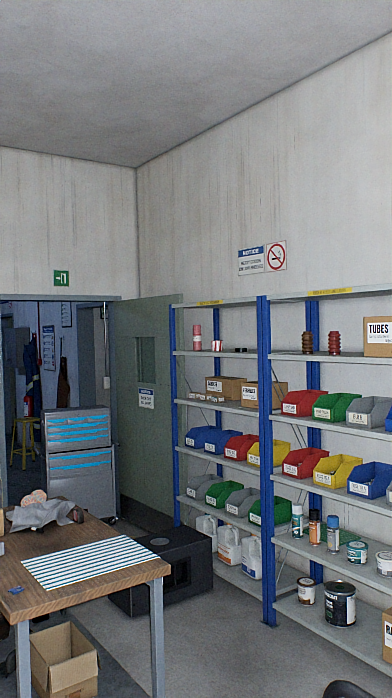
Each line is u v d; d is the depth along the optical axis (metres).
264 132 3.858
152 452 4.789
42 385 7.887
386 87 3.037
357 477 2.926
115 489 5.488
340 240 3.344
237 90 3.683
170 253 4.932
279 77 3.507
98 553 2.365
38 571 2.201
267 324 3.254
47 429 4.922
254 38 3.028
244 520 3.597
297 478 3.176
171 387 4.158
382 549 3.079
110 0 2.649
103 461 5.088
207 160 4.420
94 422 5.102
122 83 3.537
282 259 3.759
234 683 2.801
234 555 3.838
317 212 3.486
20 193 4.755
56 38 2.978
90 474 5.032
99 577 2.141
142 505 4.962
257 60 3.277
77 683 2.294
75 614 3.524
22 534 2.621
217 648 3.111
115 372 5.381
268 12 2.782
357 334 3.268
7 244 4.700
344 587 3.090
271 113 3.792
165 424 4.604
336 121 3.332
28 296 4.804
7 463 7.687
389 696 2.675
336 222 3.363
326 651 3.057
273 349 3.873
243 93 3.732
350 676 2.834
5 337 8.567
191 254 4.660
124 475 5.212
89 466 5.038
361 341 3.246
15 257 4.740
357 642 2.876
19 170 4.747
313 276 3.536
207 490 4.088
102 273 5.204
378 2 2.719
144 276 5.335
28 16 2.766
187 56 3.209
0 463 4.694
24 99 3.743
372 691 2.714
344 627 3.014
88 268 5.123
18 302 8.651
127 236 5.347
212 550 4.060
